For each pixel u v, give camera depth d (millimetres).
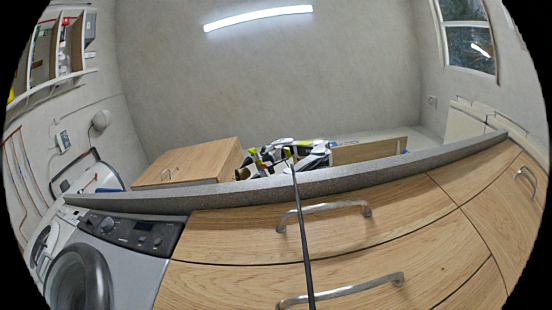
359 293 154
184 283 197
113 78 1471
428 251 163
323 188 340
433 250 160
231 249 260
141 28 1327
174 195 361
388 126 1997
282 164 1666
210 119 1969
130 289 163
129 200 373
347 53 1605
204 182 1049
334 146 1407
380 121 1969
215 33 1500
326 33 1510
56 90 546
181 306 157
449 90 1177
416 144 1506
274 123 2003
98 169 973
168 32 1427
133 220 335
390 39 1462
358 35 1491
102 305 88
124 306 124
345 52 1601
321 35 1525
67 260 130
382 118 1949
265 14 1372
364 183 337
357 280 173
